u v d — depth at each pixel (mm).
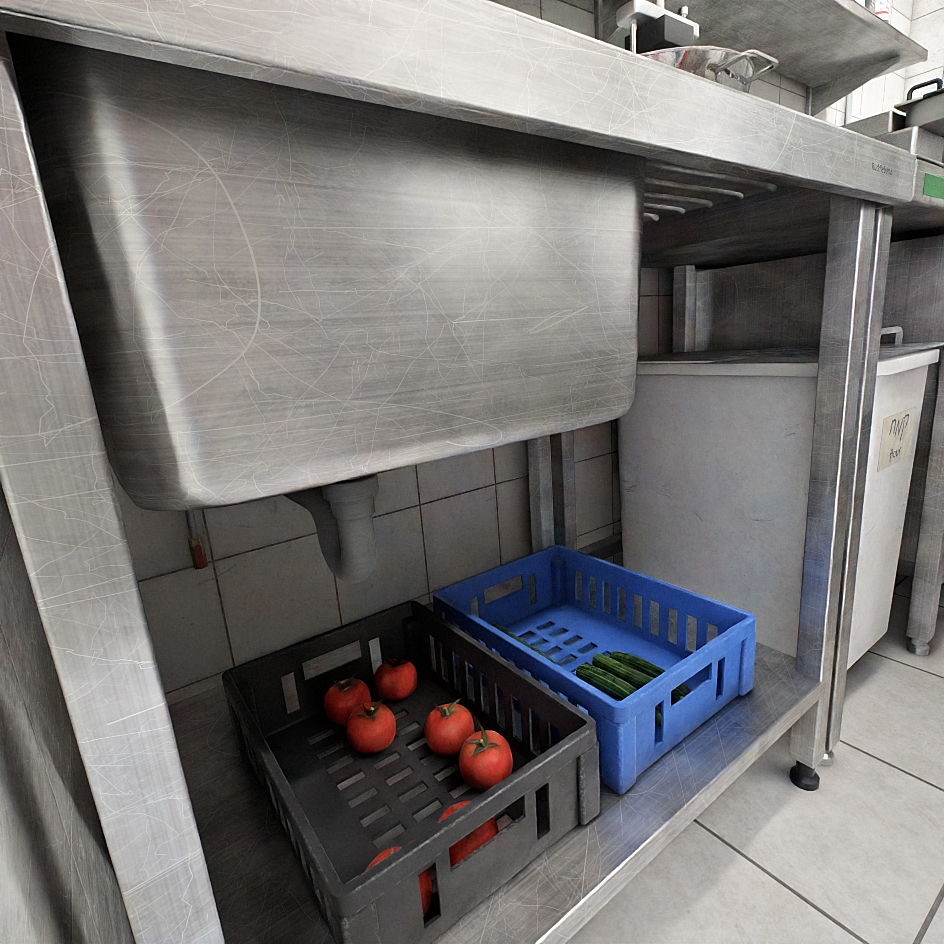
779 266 1275
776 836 791
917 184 660
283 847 605
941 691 1059
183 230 272
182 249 273
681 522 1170
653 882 739
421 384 368
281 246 300
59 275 225
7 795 271
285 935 514
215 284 284
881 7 1975
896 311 1116
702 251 1162
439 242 357
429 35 270
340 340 329
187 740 785
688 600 851
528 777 528
